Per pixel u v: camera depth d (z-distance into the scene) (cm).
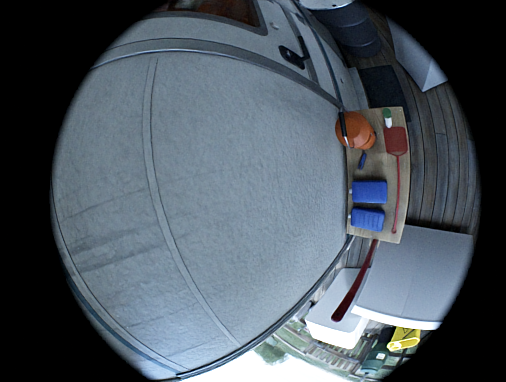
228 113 21.0
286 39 27.8
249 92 23.0
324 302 109.2
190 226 18.8
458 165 31.5
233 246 24.0
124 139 11.1
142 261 13.6
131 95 9.9
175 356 13.0
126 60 6.3
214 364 19.0
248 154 24.6
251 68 22.3
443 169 48.0
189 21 9.5
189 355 15.6
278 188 30.3
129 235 12.5
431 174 60.0
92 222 8.3
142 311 11.8
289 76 29.3
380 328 102.0
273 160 28.7
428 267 42.1
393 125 35.1
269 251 30.2
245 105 22.9
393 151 38.4
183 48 12.0
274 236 30.8
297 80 31.6
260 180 26.9
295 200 34.6
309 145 37.3
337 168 52.5
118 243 11.2
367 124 29.2
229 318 23.9
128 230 12.5
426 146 58.2
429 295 27.7
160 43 8.7
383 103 76.8
